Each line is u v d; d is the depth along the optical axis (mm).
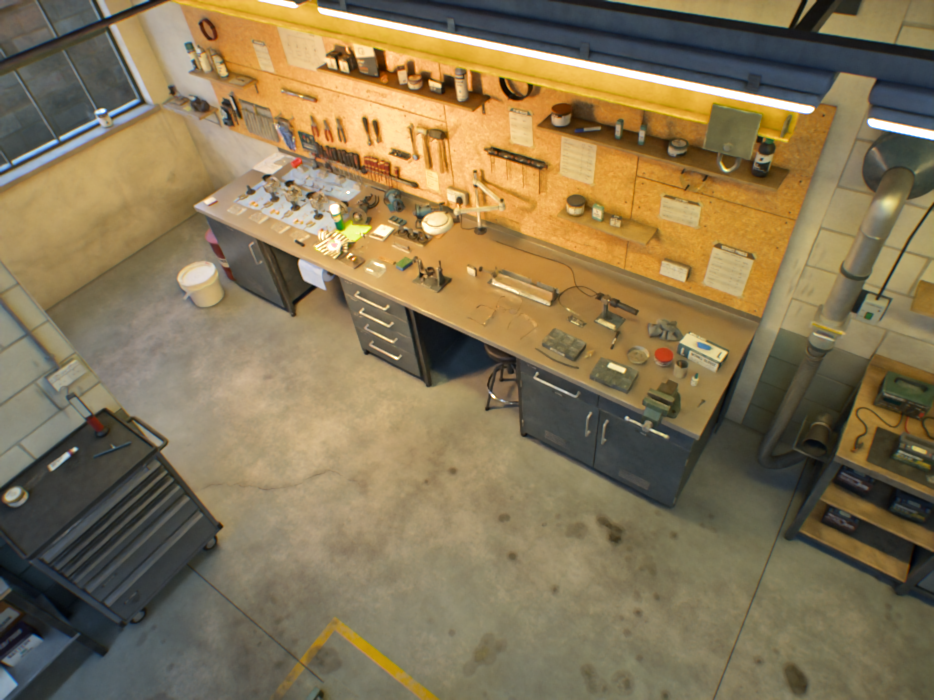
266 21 2629
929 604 3196
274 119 4798
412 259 3781
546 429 3803
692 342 3255
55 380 2935
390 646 3257
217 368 4713
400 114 3954
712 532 3544
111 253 5620
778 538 3492
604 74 1930
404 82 3633
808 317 3219
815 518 3399
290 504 3874
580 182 3468
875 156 2342
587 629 3240
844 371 3304
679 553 3476
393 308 3941
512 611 3331
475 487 3856
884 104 1203
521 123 3441
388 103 3953
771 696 2971
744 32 1291
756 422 3929
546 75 2052
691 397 3099
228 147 5557
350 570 3554
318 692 2515
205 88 5152
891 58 1174
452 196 4109
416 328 3983
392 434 4176
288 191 4509
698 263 3357
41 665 3037
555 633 3239
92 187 5268
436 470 3960
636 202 3336
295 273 4922
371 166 4436
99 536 2940
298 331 4920
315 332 4897
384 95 3928
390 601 3417
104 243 5533
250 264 4802
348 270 3979
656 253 3479
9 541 2725
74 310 5303
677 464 3252
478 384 4413
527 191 3745
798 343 3358
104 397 3227
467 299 3710
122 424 3142
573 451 3784
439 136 3785
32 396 2915
